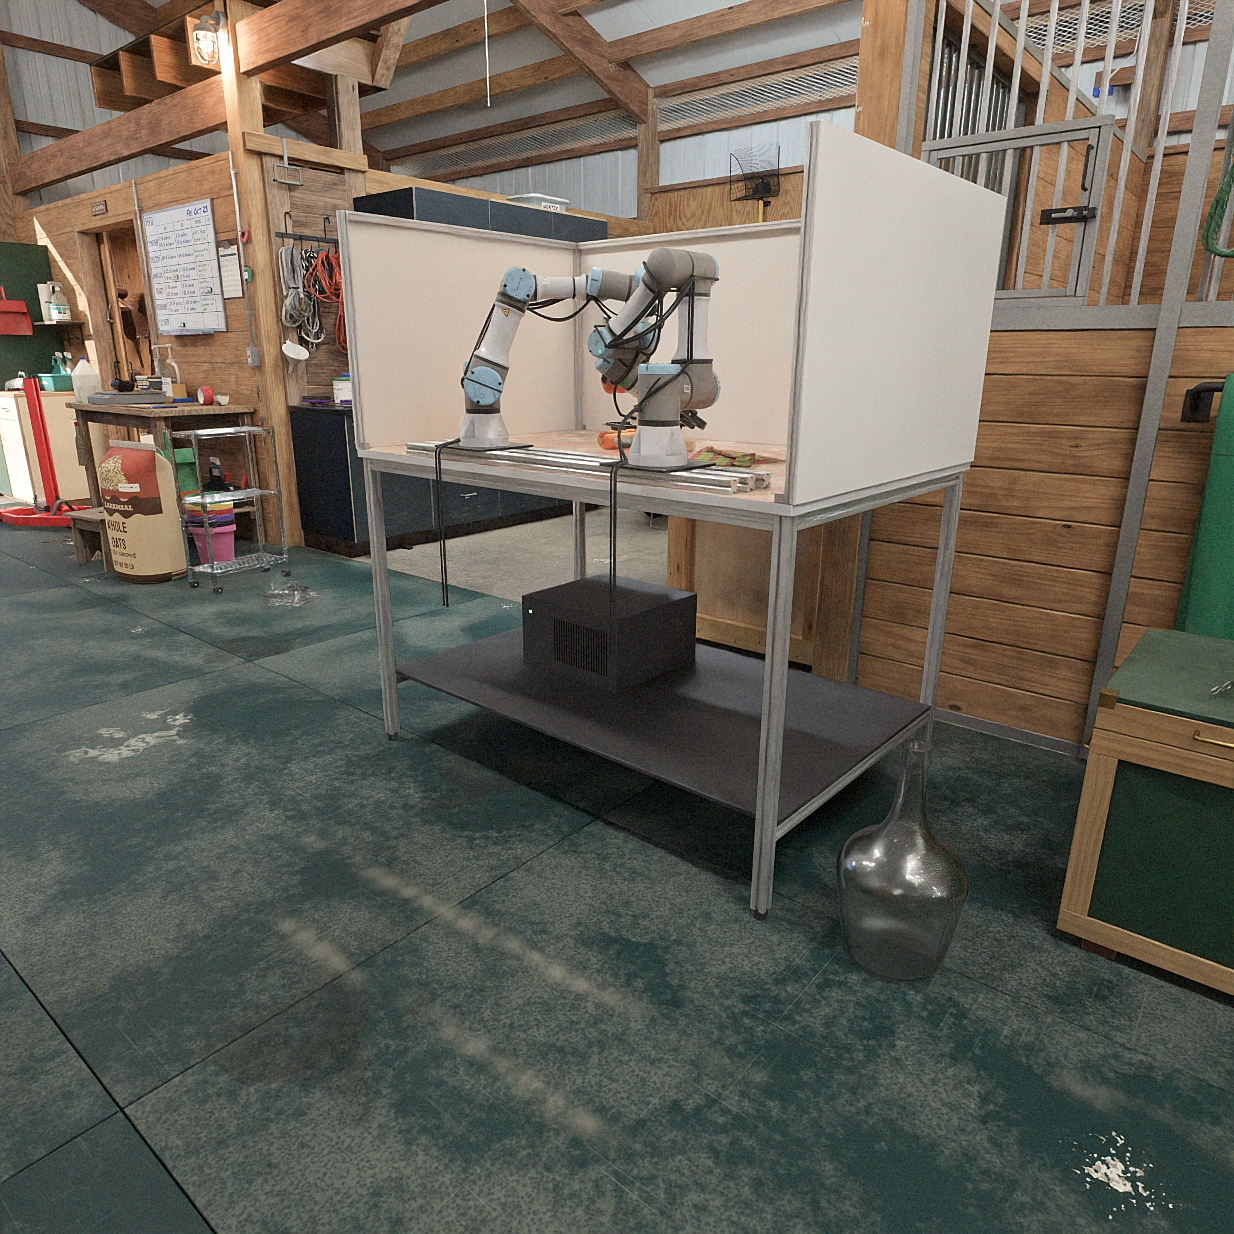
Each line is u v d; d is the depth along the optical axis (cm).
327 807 228.5
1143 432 223.8
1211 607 208.9
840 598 297.5
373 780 243.1
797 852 208.7
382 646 259.2
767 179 651.5
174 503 449.1
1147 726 157.0
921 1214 120.6
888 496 190.3
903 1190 124.1
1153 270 518.2
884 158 153.9
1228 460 201.6
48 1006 158.4
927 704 239.2
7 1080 142.2
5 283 651.6
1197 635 193.7
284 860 204.5
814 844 212.1
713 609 350.7
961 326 196.7
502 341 199.0
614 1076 143.6
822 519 166.8
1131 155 479.2
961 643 275.0
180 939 176.7
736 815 225.4
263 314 494.2
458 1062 146.3
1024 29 227.9
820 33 604.7
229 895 191.2
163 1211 120.6
